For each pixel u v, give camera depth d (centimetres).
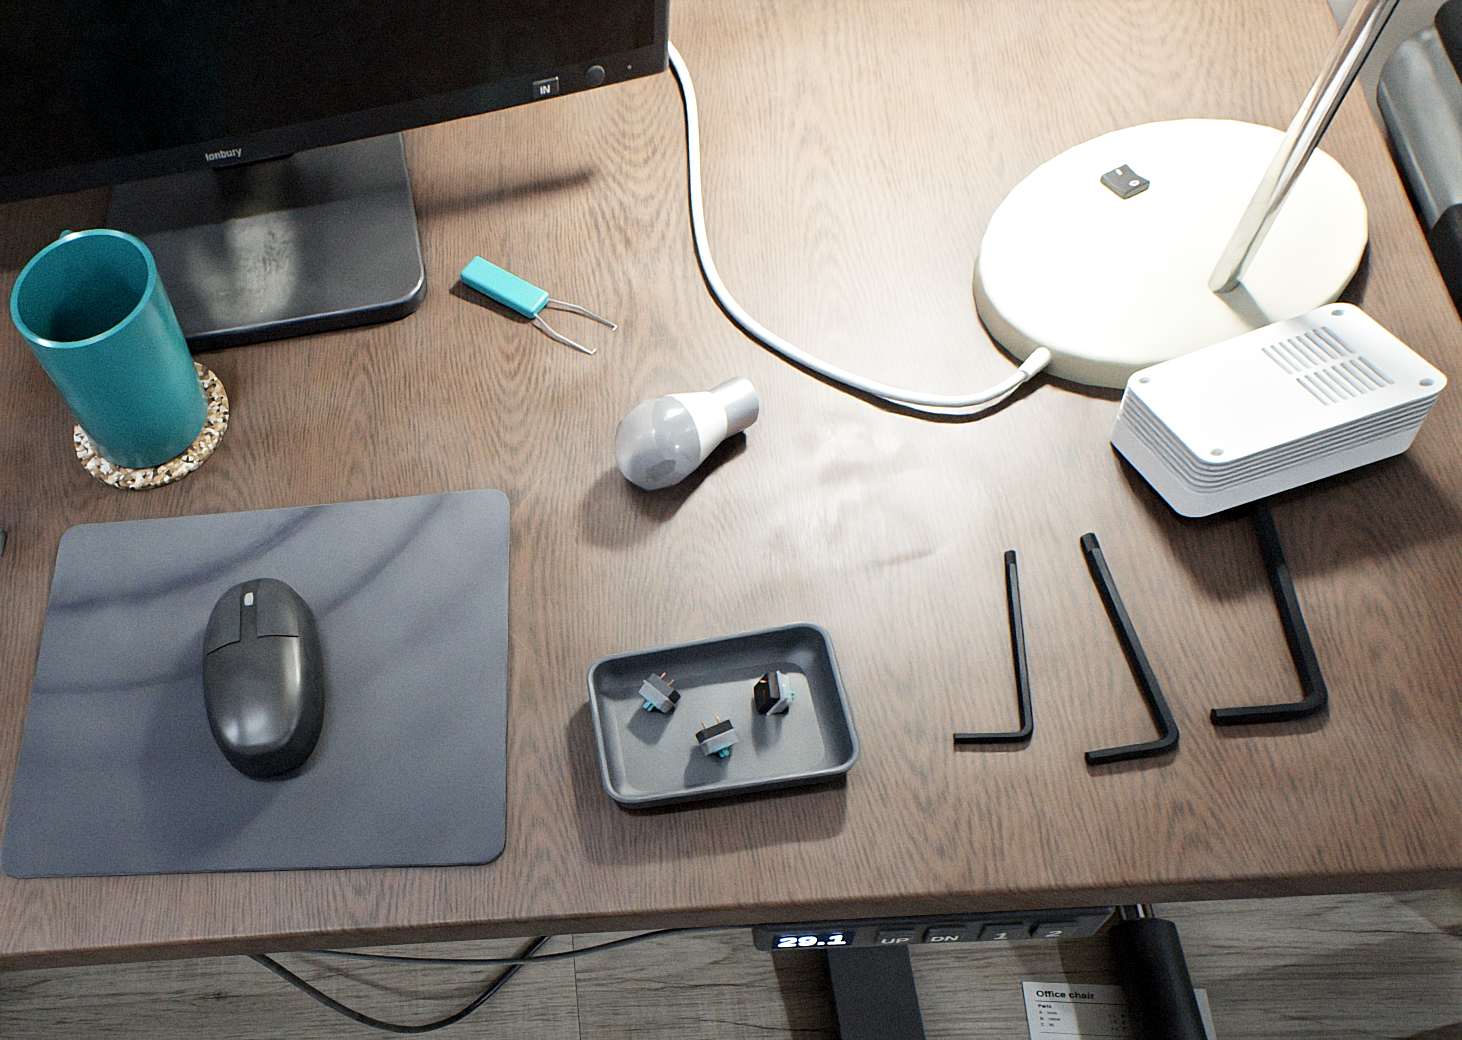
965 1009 122.8
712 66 77.6
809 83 75.3
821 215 71.1
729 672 60.2
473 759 61.1
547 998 131.3
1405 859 51.3
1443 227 90.9
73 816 64.5
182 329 76.4
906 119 72.6
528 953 133.1
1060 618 58.3
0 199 77.1
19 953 62.2
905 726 57.6
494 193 77.4
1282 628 56.1
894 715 57.9
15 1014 143.5
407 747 62.2
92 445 74.2
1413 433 56.4
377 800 61.2
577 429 68.7
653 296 71.4
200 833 62.5
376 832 60.5
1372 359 56.4
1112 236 63.7
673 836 57.6
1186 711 55.4
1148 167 65.2
